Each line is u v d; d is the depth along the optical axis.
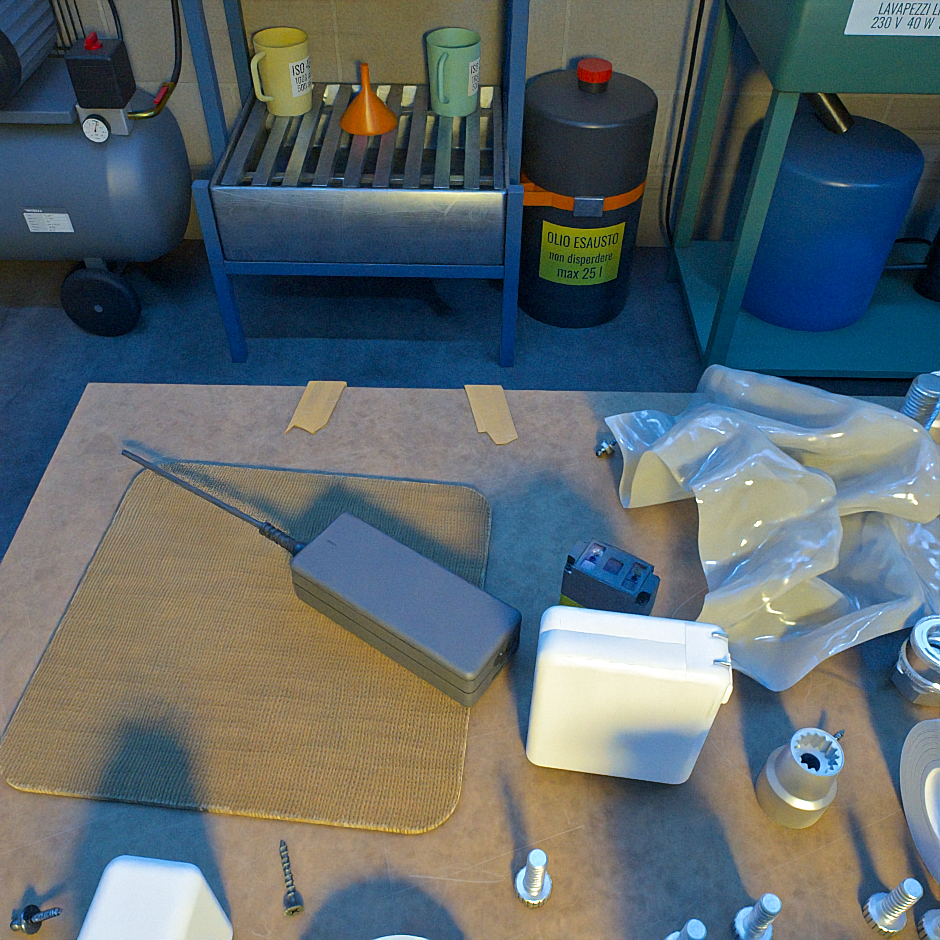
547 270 1.944
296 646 0.448
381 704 0.426
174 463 0.537
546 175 1.797
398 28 1.902
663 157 2.103
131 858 0.312
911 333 1.869
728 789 0.402
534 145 1.784
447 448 0.553
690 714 0.354
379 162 1.708
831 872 0.377
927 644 0.414
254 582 0.475
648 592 0.399
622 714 0.361
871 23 1.296
